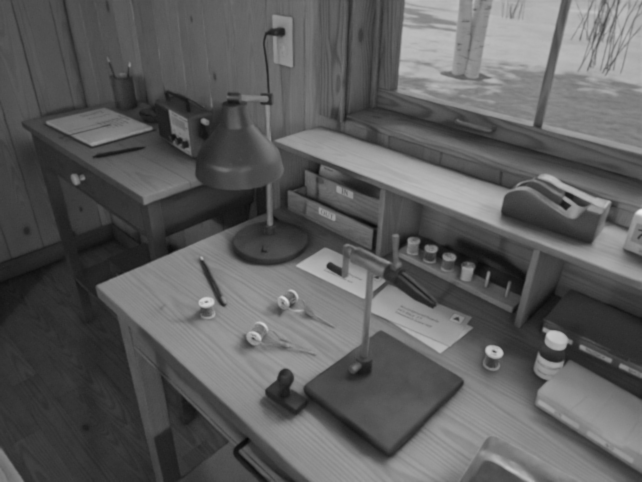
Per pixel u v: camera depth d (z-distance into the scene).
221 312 0.921
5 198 2.172
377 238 1.058
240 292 0.971
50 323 2.048
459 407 0.746
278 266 1.047
